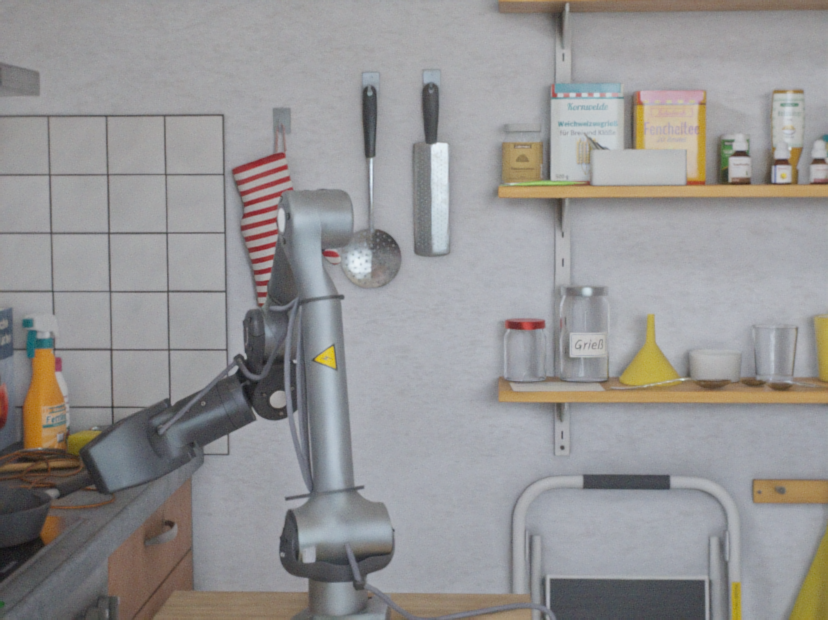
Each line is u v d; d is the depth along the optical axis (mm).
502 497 2858
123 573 2352
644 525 2848
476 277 2826
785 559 2840
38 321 2713
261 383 1978
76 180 2845
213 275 2846
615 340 2823
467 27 2790
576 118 2710
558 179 2721
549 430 2843
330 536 1744
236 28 2812
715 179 2789
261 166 2783
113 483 1944
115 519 2248
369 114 2785
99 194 2845
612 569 2858
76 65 2833
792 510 2832
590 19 2778
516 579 2805
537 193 2605
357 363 2851
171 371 2865
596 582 2797
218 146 2826
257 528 2886
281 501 2880
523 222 2814
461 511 2864
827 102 2768
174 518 2715
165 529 2643
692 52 2773
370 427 2860
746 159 2615
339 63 2807
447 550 2871
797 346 2806
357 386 2855
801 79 2767
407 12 2794
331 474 1765
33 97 2842
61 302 2865
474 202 2815
